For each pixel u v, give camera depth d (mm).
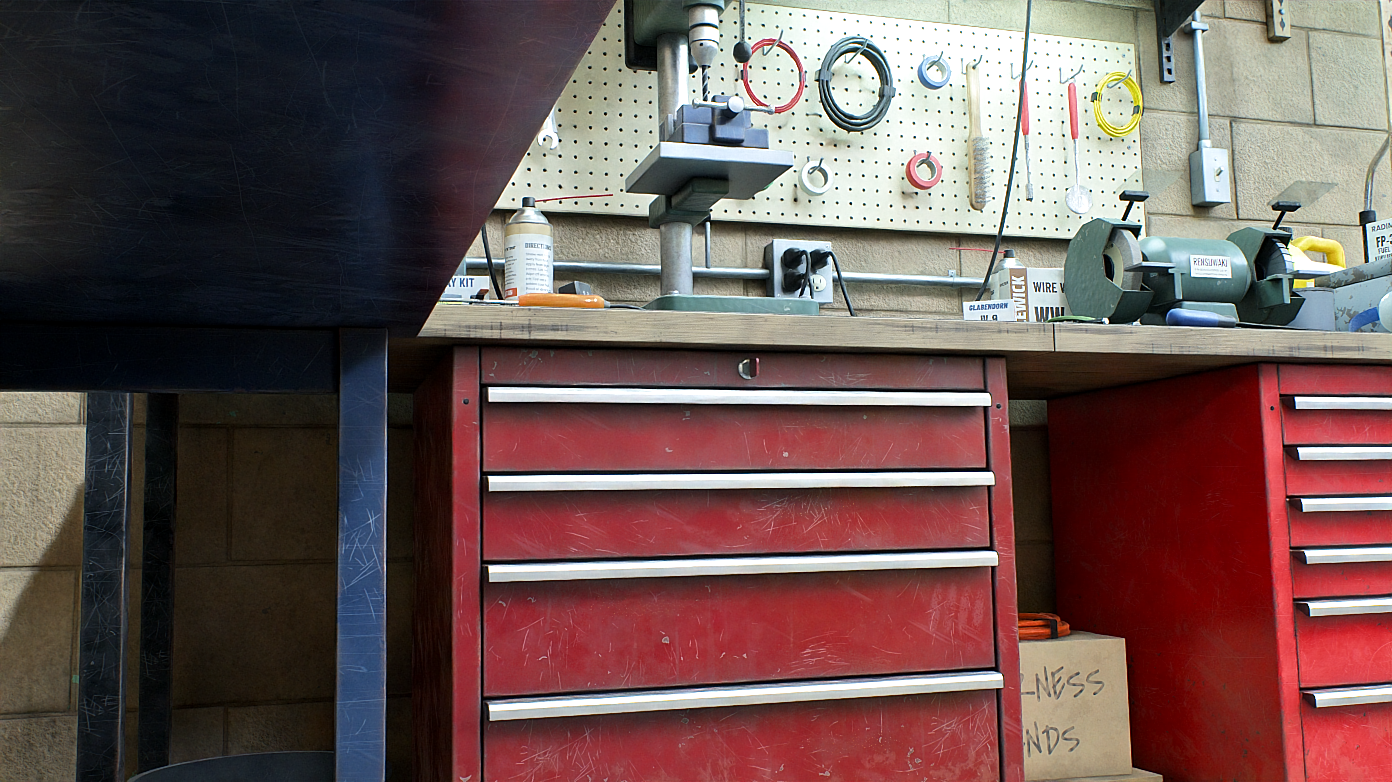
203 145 563
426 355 1528
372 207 678
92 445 1300
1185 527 1888
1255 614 1746
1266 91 2532
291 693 1882
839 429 1557
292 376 1067
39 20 422
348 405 1068
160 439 1793
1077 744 1887
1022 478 2276
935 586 1571
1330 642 1734
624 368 1485
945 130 2281
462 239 758
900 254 2254
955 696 1563
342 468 1061
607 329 1441
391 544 1947
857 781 1514
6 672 1775
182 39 441
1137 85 2372
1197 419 1865
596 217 2097
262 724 1865
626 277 2102
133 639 1827
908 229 2236
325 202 666
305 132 548
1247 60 2527
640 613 1460
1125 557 2025
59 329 1018
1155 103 2450
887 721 1533
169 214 684
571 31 442
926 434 1590
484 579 1413
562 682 1425
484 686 1400
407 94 503
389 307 986
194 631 1852
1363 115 2598
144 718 1748
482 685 1403
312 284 887
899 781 1530
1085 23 2423
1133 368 1812
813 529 1533
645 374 1492
